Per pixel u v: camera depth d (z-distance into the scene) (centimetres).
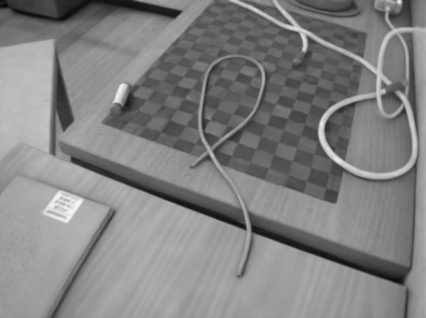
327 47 63.2
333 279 35.1
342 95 54.4
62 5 233.7
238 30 64.8
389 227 39.5
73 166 42.5
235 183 42.4
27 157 42.9
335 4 72.4
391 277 38.6
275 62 58.9
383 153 47.0
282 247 37.3
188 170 43.2
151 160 43.8
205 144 45.0
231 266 35.6
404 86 55.1
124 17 247.1
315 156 45.8
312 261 36.4
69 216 37.0
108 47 221.2
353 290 34.4
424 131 46.9
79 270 34.2
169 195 44.0
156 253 36.0
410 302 33.5
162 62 57.0
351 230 39.0
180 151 45.1
